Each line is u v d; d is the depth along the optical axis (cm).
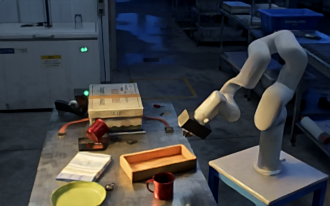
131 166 188.8
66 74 459.0
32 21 503.3
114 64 621.8
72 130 224.0
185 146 210.5
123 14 1063.8
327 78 615.6
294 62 163.2
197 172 187.6
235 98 528.6
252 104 511.1
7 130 426.0
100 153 201.4
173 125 233.4
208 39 772.2
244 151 206.6
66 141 212.0
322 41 405.7
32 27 465.6
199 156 386.4
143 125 229.9
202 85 571.5
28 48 442.0
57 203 162.2
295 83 170.5
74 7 506.3
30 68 449.8
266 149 183.8
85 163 189.4
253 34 482.1
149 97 523.7
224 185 342.3
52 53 448.3
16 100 459.3
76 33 445.8
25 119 452.2
